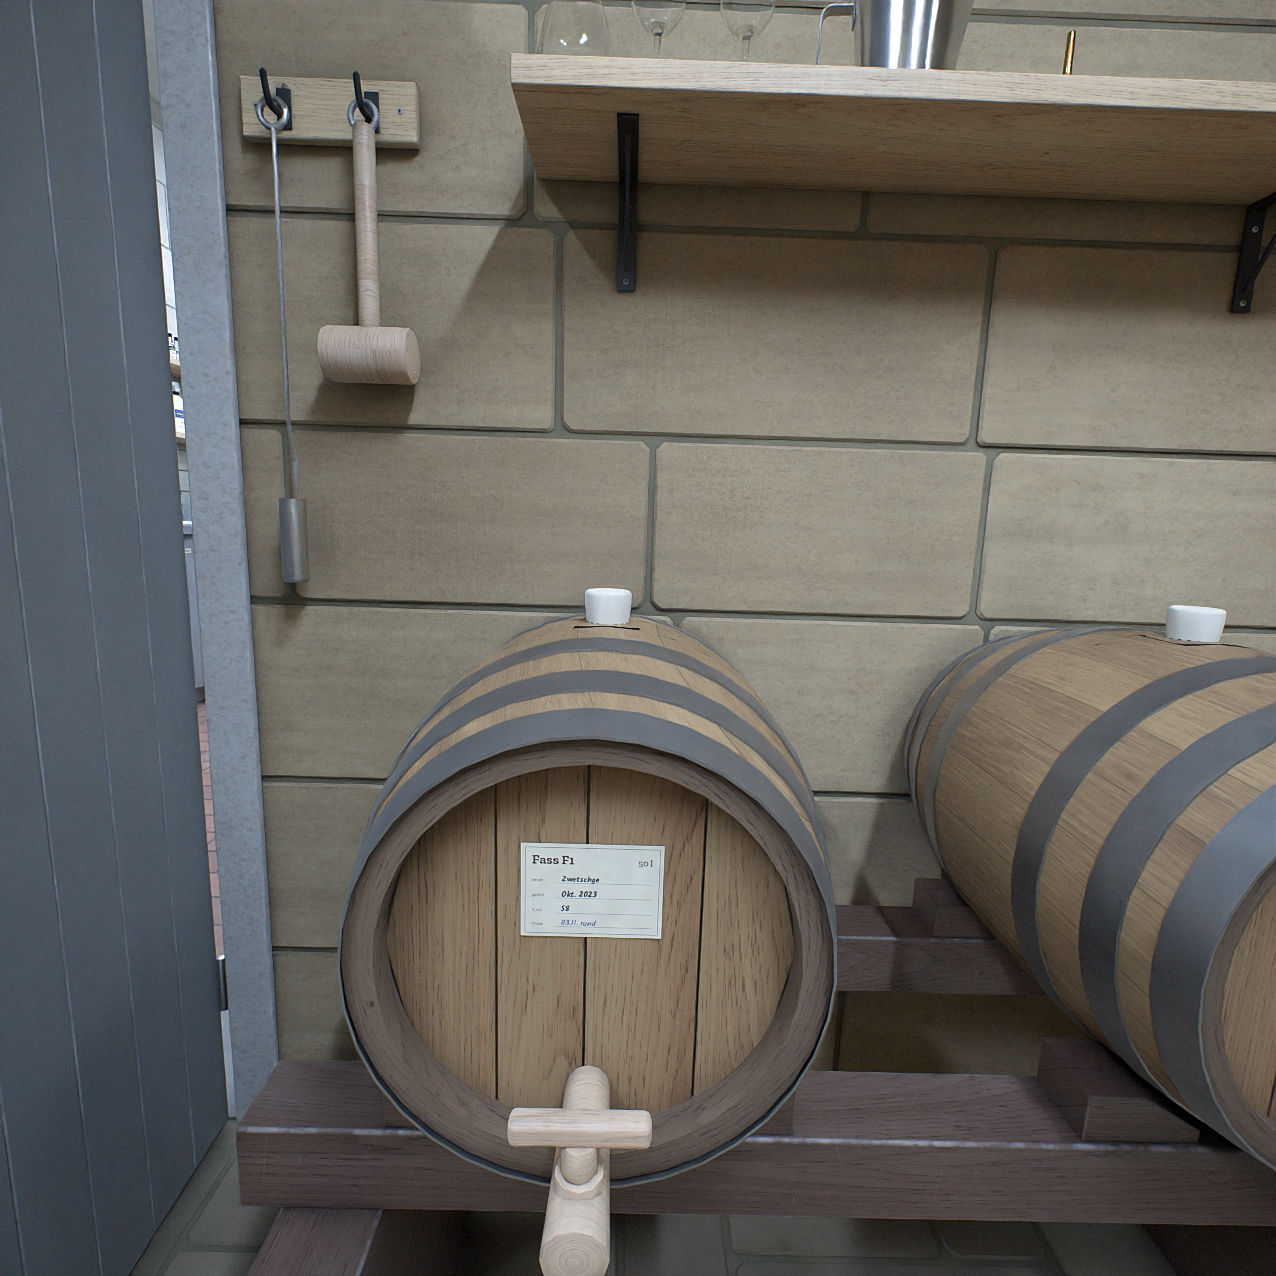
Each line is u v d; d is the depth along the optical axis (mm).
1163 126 736
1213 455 965
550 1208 425
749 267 915
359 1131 589
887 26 737
